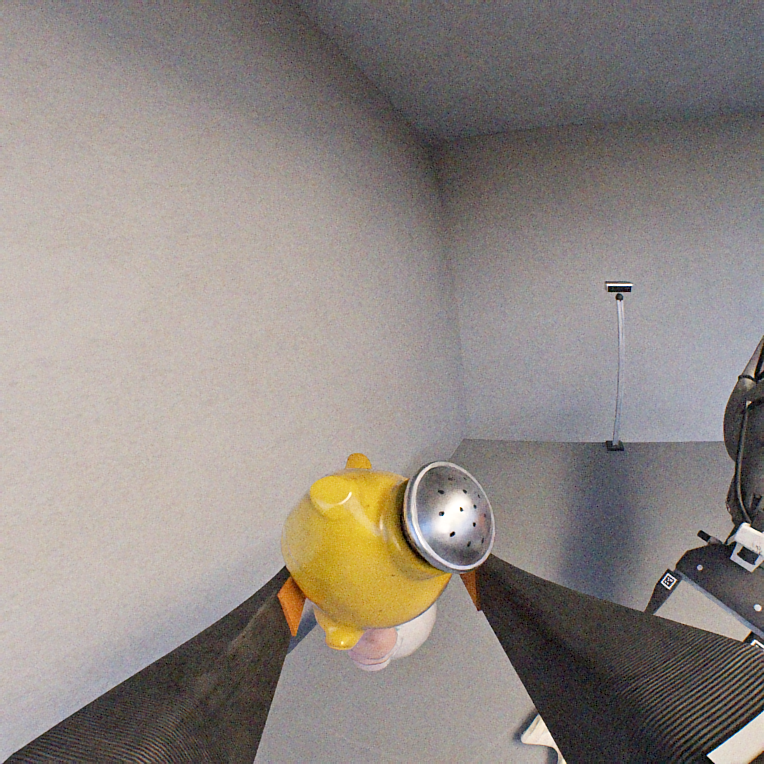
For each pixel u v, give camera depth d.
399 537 0.055
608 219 1.214
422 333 1.235
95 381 0.264
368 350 0.856
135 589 0.270
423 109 1.121
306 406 0.630
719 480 0.479
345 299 0.757
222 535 0.423
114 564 0.253
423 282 1.268
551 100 0.934
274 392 0.551
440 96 1.006
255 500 0.496
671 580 0.189
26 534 0.168
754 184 0.715
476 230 1.588
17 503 0.166
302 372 0.620
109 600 0.233
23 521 0.168
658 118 0.853
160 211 0.319
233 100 0.380
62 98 0.159
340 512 0.055
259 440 0.515
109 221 0.254
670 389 1.266
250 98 0.413
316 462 0.653
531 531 0.583
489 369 1.782
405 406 1.074
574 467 0.783
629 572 0.377
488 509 0.058
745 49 0.386
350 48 0.668
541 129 1.201
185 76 0.283
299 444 0.608
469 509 0.053
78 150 0.193
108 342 0.278
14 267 0.164
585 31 0.511
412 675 0.313
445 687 0.284
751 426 0.173
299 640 0.541
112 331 0.283
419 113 1.158
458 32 0.601
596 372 1.484
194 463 0.395
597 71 0.677
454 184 1.553
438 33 0.610
